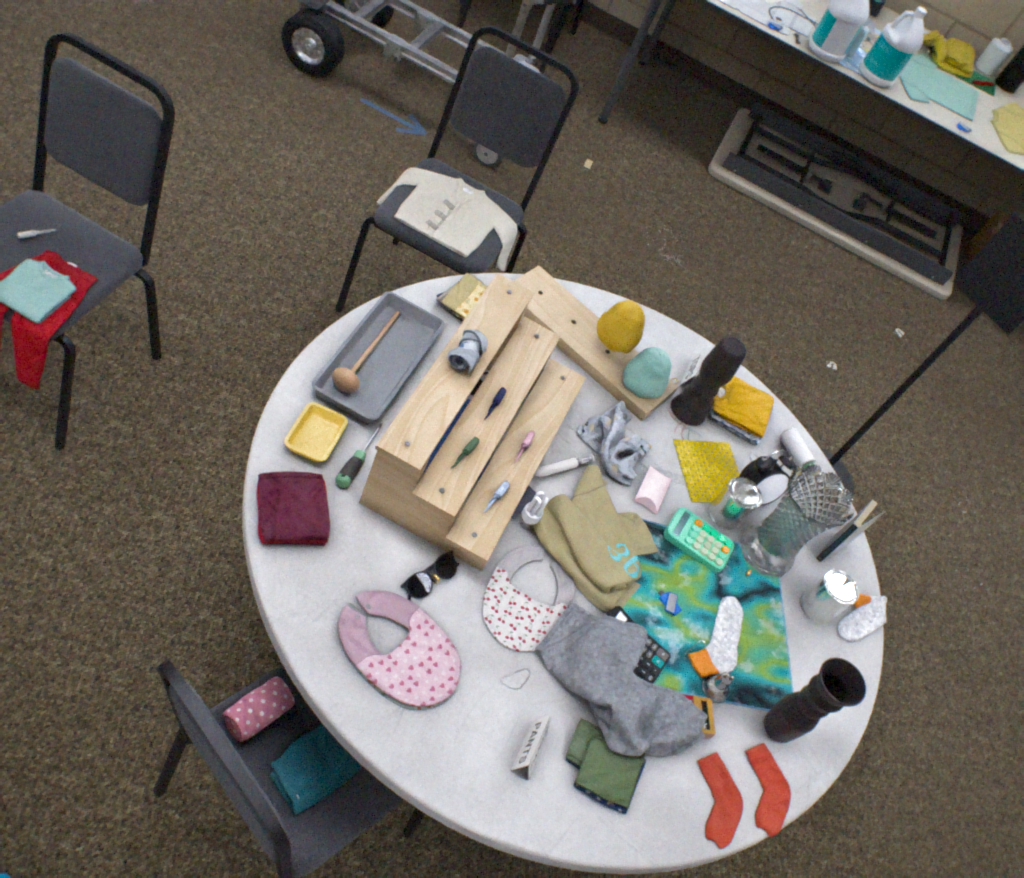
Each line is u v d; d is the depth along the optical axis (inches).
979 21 173.67
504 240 128.60
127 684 101.22
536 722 78.89
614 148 179.09
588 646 82.52
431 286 104.22
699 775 81.25
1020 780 126.16
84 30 156.08
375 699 77.01
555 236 160.39
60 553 106.97
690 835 78.12
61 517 109.31
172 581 108.77
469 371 84.18
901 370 166.46
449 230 126.07
